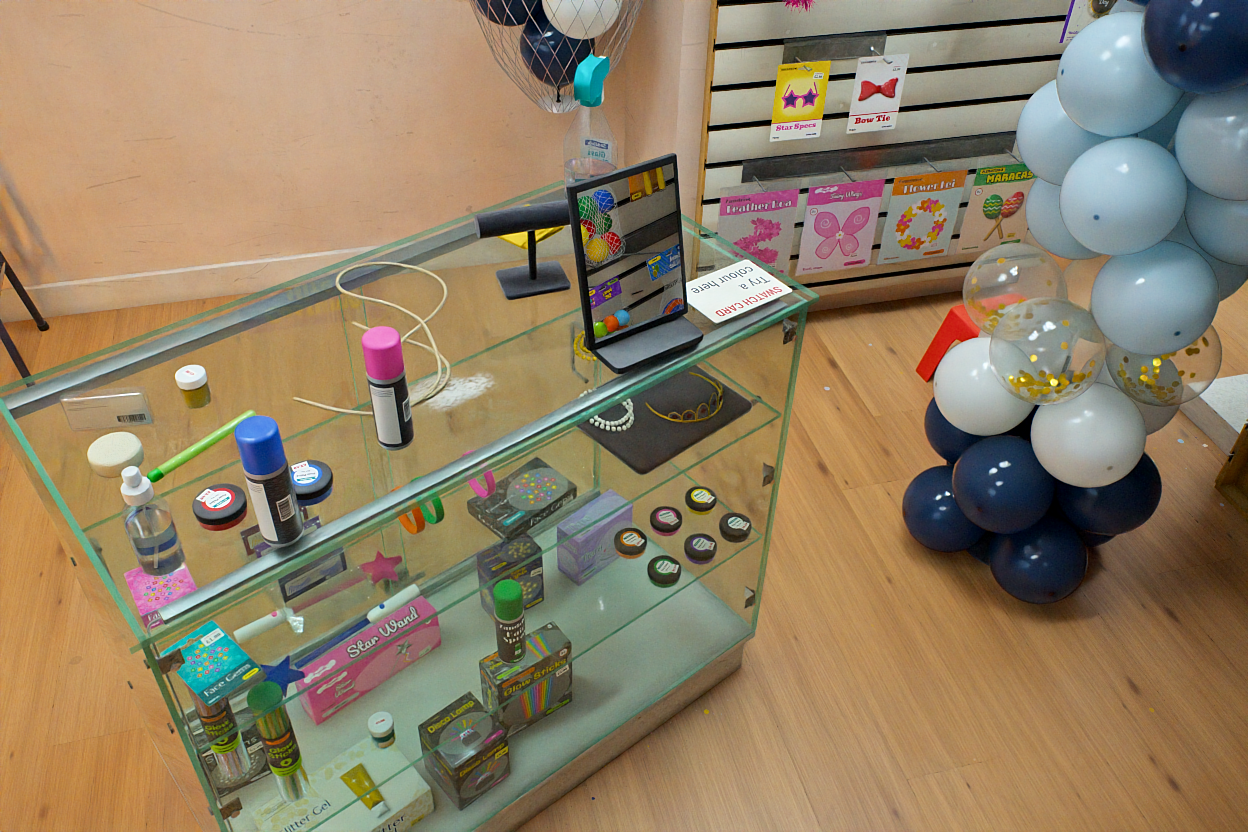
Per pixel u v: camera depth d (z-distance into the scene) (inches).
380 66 111.88
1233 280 76.48
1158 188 66.82
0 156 107.98
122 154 110.92
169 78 107.32
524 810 73.66
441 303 60.67
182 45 105.66
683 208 109.92
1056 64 107.21
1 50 101.85
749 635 81.86
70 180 111.27
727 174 105.66
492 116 118.50
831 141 106.28
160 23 103.88
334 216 121.32
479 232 58.89
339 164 117.55
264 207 118.52
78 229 114.79
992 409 82.01
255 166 115.31
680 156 105.99
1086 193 68.55
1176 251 70.68
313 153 116.02
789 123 101.03
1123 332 72.10
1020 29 103.63
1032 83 107.93
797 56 99.37
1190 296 69.60
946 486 90.50
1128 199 67.09
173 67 106.76
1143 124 68.10
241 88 109.73
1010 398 81.69
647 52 109.79
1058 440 78.57
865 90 100.84
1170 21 60.16
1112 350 82.51
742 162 105.51
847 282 118.37
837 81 102.19
